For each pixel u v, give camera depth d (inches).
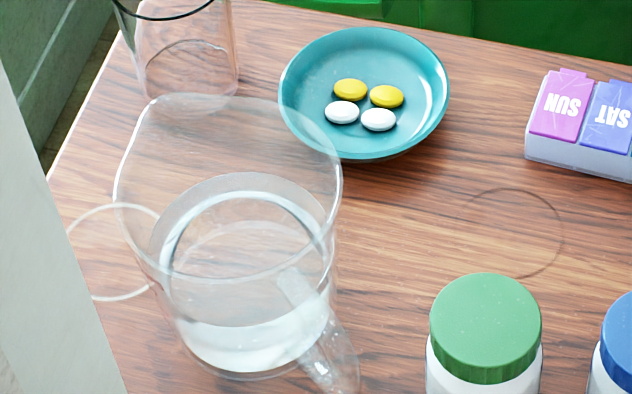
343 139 29.97
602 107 29.09
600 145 28.55
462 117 30.50
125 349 27.86
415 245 28.72
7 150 17.20
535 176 29.47
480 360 23.36
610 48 49.62
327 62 31.07
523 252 28.43
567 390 26.62
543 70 31.07
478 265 28.34
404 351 27.36
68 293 19.93
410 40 30.69
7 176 17.34
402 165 29.89
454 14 44.72
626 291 27.74
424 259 28.52
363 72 30.99
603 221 28.71
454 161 29.85
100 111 31.37
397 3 45.24
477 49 31.56
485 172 29.63
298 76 30.66
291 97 30.34
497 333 23.62
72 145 30.88
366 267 28.51
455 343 23.57
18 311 18.44
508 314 23.81
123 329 28.12
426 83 30.52
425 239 28.79
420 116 30.10
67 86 70.51
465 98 30.79
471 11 44.75
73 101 70.80
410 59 30.83
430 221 29.03
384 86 30.48
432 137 30.25
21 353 18.80
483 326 23.72
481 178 29.55
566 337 27.26
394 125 30.13
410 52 30.77
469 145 30.06
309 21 32.42
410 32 31.99
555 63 31.16
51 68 67.75
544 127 28.92
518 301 23.94
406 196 29.43
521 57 31.33
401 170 29.82
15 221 17.82
